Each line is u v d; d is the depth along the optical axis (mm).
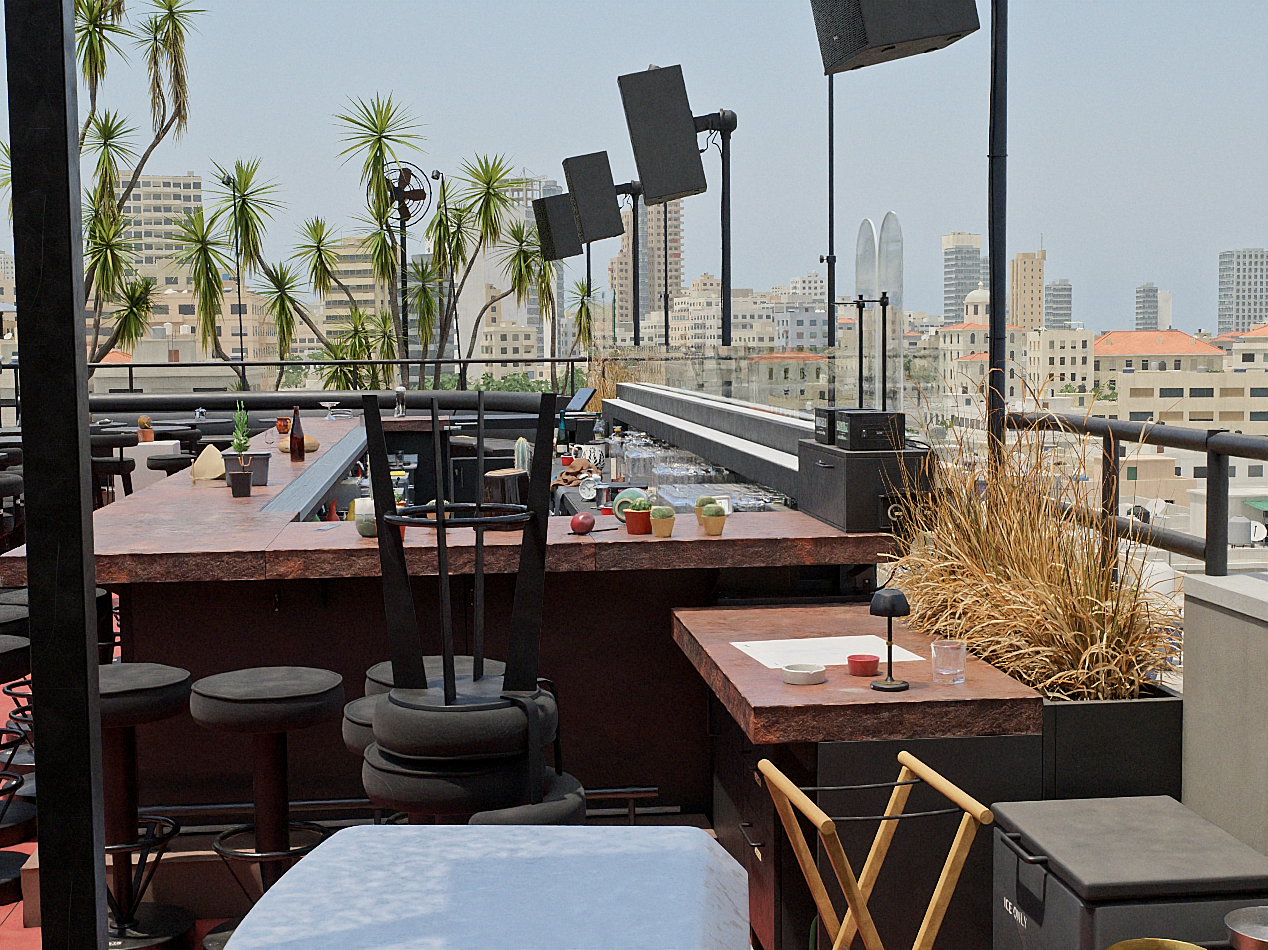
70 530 1786
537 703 3661
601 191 13811
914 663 4161
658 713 5287
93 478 13628
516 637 3708
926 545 4848
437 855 2342
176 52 18671
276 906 2136
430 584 5176
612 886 2200
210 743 5139
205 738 5136
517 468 5482
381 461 3720
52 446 1777
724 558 4990
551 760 5261
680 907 2115
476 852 2354
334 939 2015
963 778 3761
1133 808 3631
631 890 2183
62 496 1783
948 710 3749
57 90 1750
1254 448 3514
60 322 1768
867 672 4001
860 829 3744
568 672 5245
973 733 3760
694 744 5308
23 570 4768
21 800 6055
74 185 1784
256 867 4925
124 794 4605
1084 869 3218
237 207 18681
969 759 3759
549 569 4935
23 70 1745
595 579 5232
